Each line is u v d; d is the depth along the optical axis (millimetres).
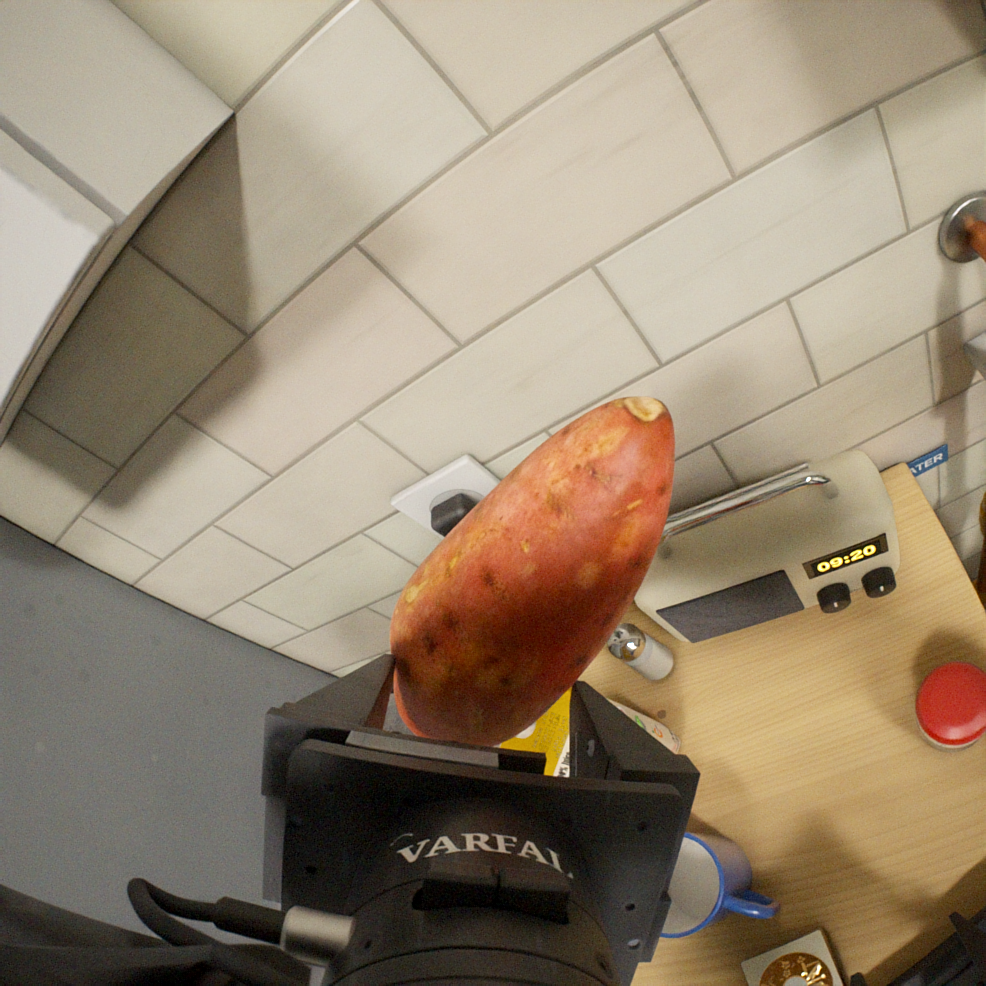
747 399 431
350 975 79
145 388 388
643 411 193
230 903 94
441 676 215
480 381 407
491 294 354
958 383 422
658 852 134
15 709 422
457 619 212
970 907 273
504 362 395
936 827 324
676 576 444
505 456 466
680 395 425
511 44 242
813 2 216
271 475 467
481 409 427
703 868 417
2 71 133
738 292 357
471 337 378
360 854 133
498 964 76
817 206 308
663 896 152
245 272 328
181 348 365
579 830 134
